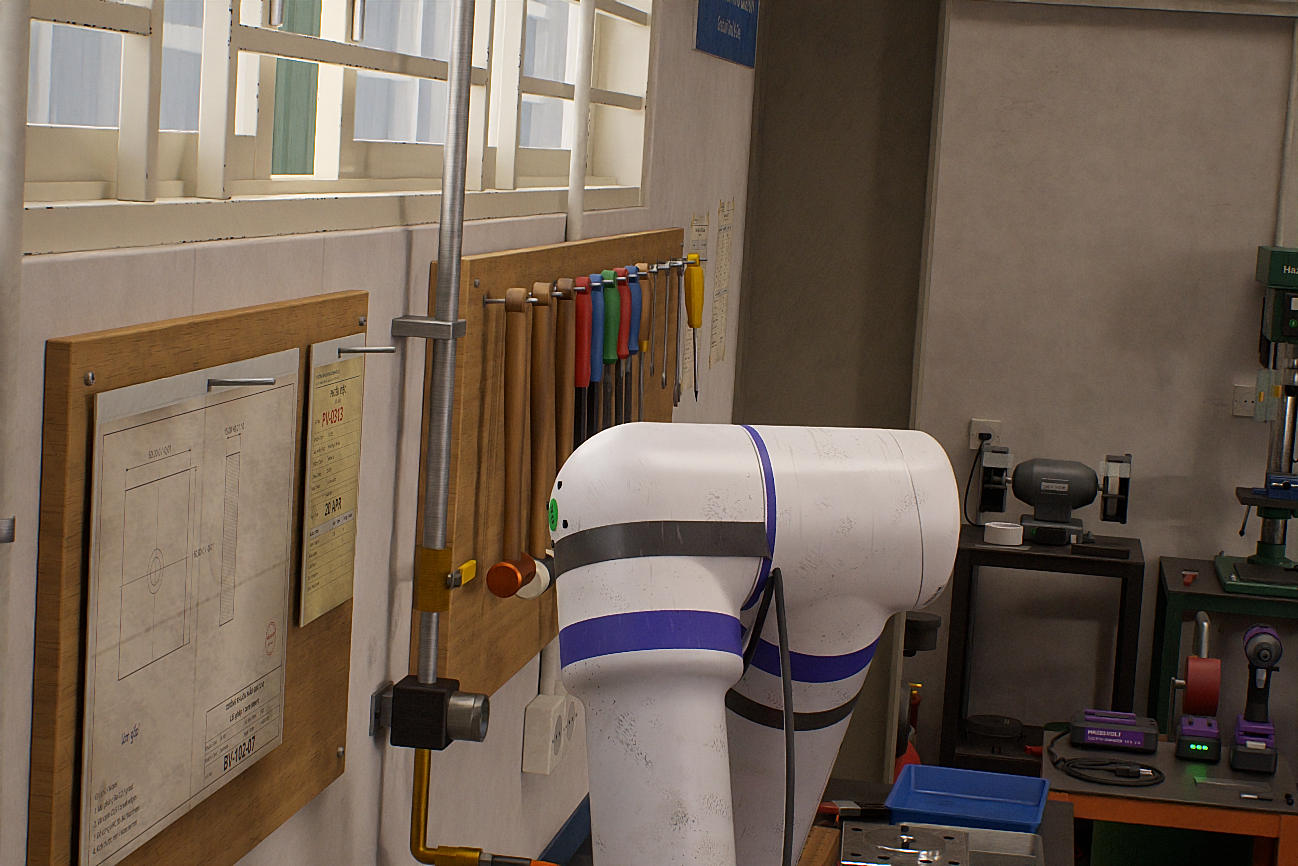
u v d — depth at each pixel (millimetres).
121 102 1753
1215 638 7132
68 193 1706
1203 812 4124
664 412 3862
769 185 5095
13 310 1468
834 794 4020
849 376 5108
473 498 2599
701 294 3793
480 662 2696
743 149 4901
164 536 1733
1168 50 6997
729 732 1927
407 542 2514
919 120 5037
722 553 1770
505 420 2572
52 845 1599
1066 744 4476
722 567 1782
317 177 2363
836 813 3880
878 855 3052
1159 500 7119
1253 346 7039
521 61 2922
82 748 1617
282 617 2021
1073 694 7210
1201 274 7042
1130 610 6668
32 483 1565
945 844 3092
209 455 1814
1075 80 7043
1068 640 7197
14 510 1541
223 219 1914
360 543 2339
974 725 7049
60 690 1589
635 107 3729
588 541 1771
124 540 1658
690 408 4452
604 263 3247
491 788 3014
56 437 1571
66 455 1572
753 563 1792
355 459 2200
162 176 1902
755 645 1818
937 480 1837
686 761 1737
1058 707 7220
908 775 4038
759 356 5132
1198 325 7056
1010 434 7166
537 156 3398
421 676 2438
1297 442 7045
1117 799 4144
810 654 1867
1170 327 7069
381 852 2509
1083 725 4449
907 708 5592
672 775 1731
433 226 2522
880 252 5074
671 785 1729
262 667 1978
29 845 1601
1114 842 4715
